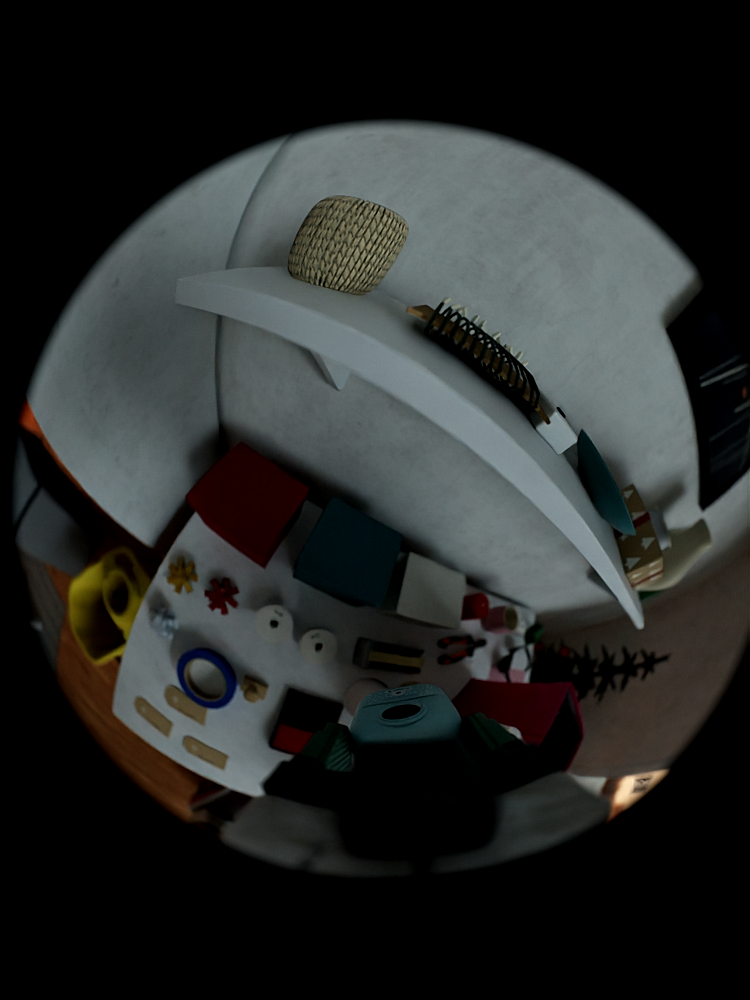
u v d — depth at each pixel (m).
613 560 0.131
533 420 0.130
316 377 0.268
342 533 0.351
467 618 0.488
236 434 0.405
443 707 0.097
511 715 0.246
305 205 0.069
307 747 0.051
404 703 0.110
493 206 0.054
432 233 0.100
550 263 0.086
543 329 0.146
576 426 0.210
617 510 0.123
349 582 0.318
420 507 0.423
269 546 0.297
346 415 0.308
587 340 0.130
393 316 0.109
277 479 0.346
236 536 0.271
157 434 0.205
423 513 0.434
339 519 0.360
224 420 0.379
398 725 0.082
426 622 0.386
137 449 0.171
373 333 0.073
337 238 0.061
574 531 0.112
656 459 0.170
